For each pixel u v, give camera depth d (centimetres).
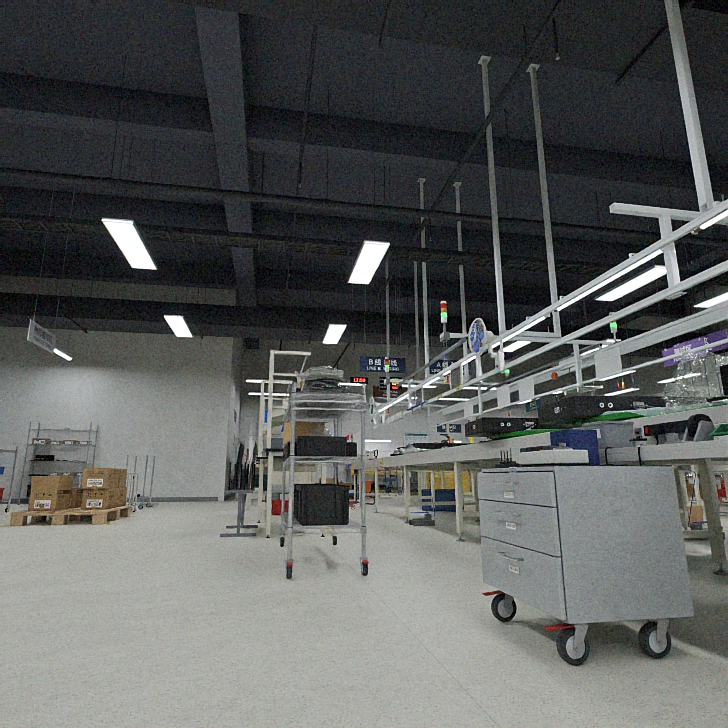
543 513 155.7
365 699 124.1
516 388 708.3
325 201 580.4
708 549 372.4
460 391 1755.4
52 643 166.2
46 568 301.7
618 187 765.4
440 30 432.2
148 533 484.8
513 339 514.3
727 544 398.9
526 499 166.1
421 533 479.5
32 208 843.6
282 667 144.9
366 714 116.3
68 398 1087.8
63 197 857.5
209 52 495.9
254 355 1647.2
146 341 1145.3
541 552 158.0
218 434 1129.8
